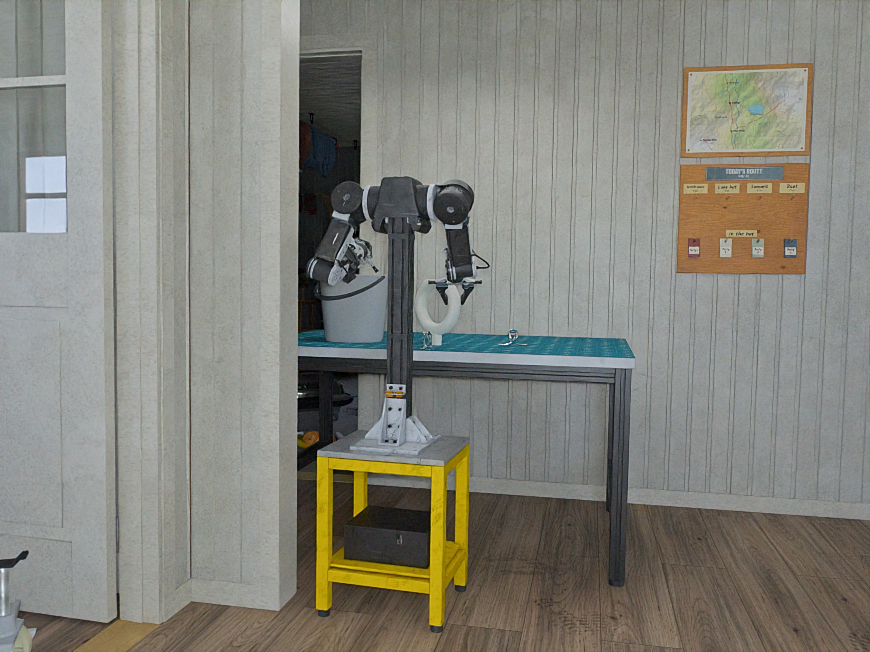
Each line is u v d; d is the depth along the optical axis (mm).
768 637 2036
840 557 2651
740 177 3100
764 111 3075
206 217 2137
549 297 3307
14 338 2063
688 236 3155
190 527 2225
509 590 2323
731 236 3120
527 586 2355
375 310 2728
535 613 2163
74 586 2054
